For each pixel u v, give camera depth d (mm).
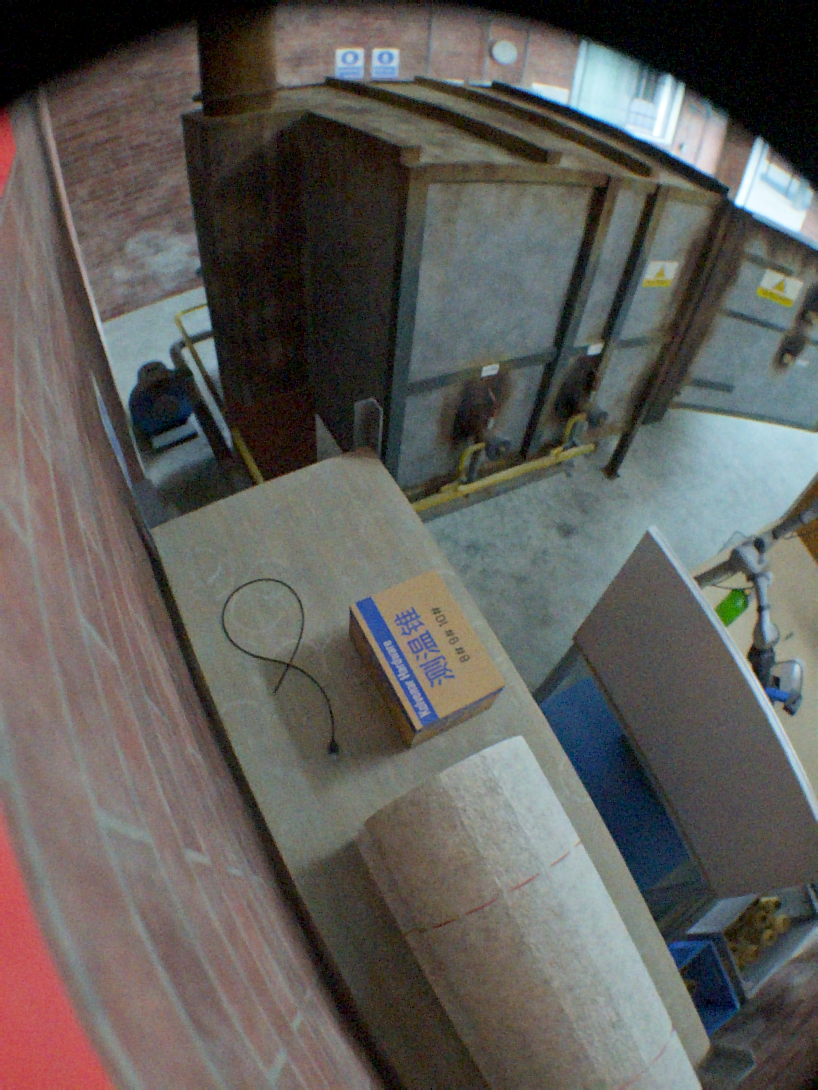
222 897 339
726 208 1412
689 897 1591
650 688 1481
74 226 2805
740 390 2589
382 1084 568
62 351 593
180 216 3170
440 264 1441
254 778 834
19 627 184
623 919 747
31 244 484
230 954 276
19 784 134
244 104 1196
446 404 2034
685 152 3691
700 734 1325
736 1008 1446
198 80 2183
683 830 1526
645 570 1327
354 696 892
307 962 589
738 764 1205
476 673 803
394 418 1907
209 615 943
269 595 960
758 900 1749
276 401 2436
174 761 410
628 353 2180
